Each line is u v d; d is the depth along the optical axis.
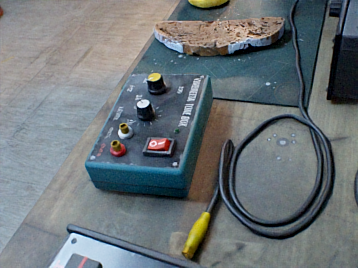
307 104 0.429
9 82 2.029
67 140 1.651
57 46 2.220
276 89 0.452
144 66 0.524
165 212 0.359
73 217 0.369
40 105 1.851
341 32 0.373
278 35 0.509
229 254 0.321
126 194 0.380
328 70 0.468
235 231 0.335
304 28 0.533
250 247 0.321
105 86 1.884
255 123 0.423
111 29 2.269
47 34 2.338
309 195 0.345
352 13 0.391
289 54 0.496
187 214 0.354
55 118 1.766
